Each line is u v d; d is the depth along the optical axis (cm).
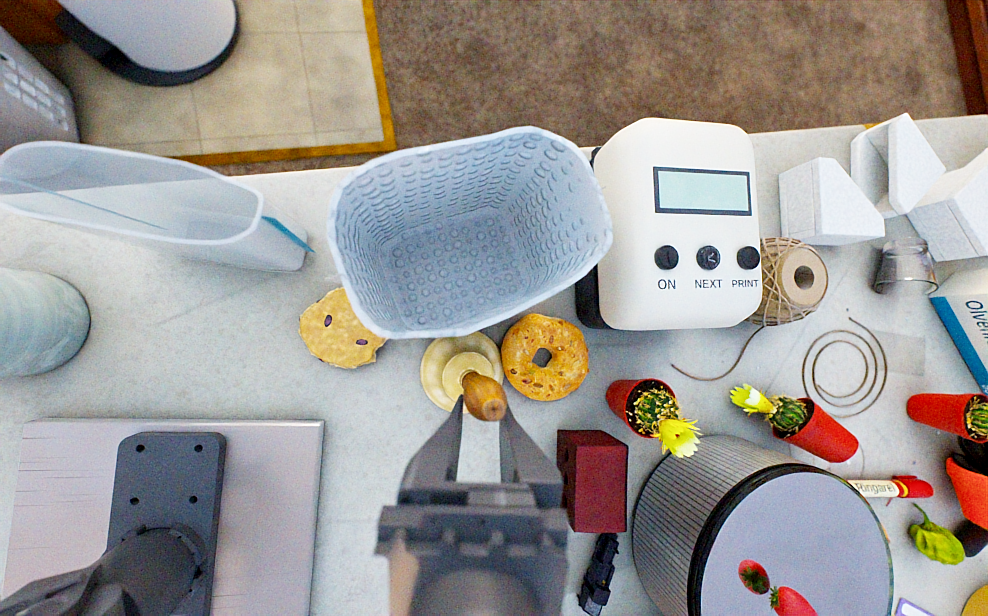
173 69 94.9
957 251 43.5
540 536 14.3
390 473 32.6
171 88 96.8
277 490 29.5
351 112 105.2
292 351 31.5
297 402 31.4
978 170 42.1
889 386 43.6
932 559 41.0
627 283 27.1
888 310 44.1
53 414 28.2
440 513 14.1
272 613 29.0
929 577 43.4
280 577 29.2
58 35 90.5
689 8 128.8
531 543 14.6
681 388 38.4
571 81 119.1
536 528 14.4
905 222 45.3
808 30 139.0
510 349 32.6
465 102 111.9
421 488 15.1
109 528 26.4
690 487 31.8
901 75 146.1
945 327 45.7
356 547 31.7
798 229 39.7
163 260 30.0
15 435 27.6
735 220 27.4
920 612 42.6
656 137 26.5
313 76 103.7
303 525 29.7
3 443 27.5
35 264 28.4
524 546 14.5
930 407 41.5
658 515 32.9
